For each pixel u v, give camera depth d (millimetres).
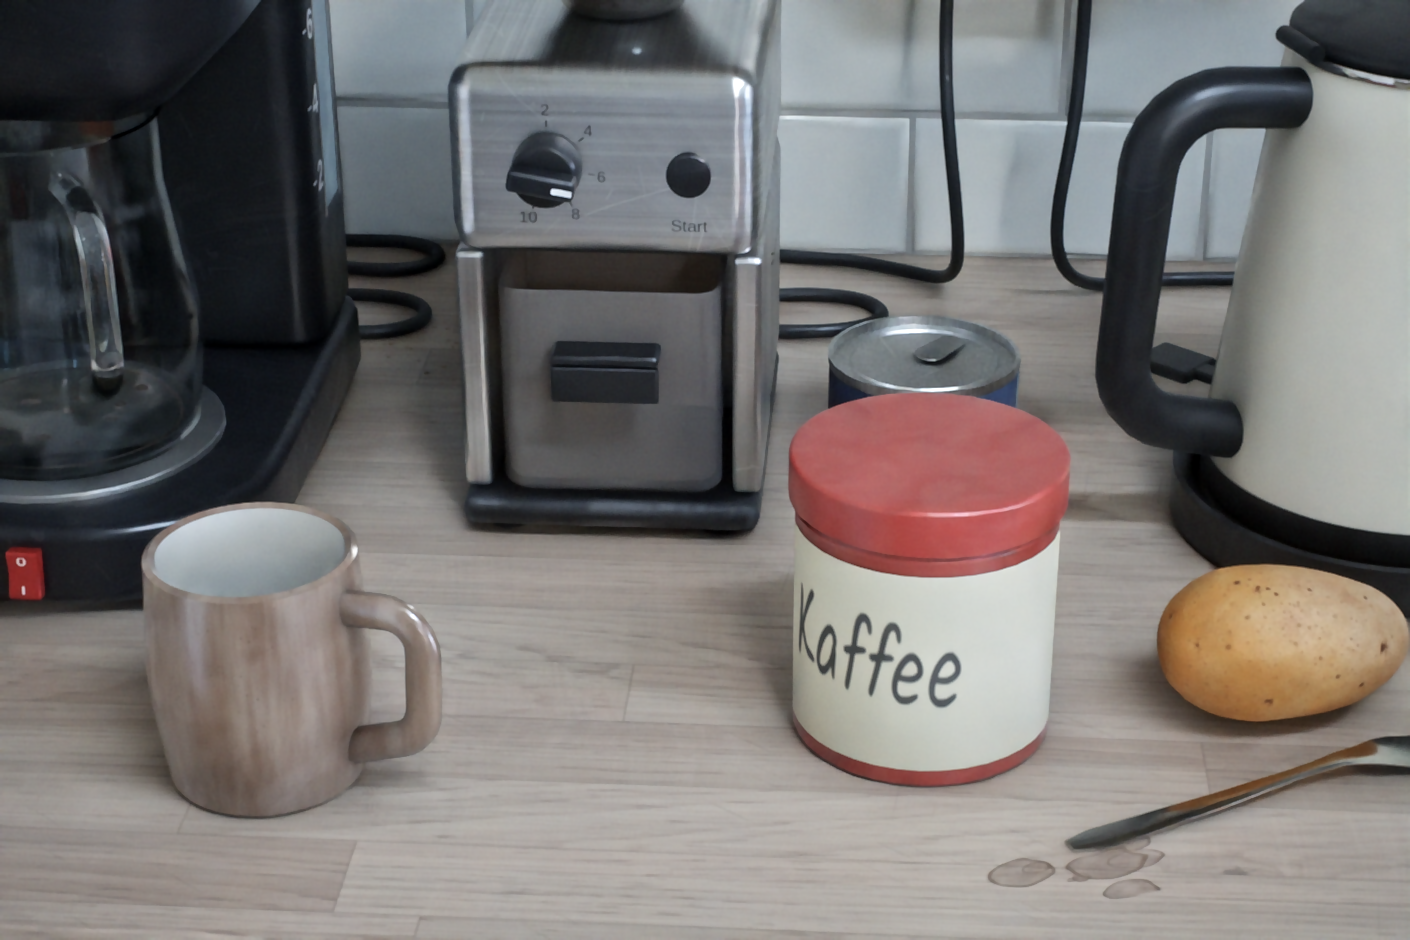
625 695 1016
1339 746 983
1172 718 1000
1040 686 966
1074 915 890
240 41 1143
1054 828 936
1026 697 959
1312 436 1063
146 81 996
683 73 1043
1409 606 1061
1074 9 1349
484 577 1100
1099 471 1186
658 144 1052
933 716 944
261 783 933
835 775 966
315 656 919
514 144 1056
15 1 962
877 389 1171
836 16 1359
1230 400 1100
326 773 943
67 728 996
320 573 970
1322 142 1031
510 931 883
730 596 1085
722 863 917
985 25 1355
